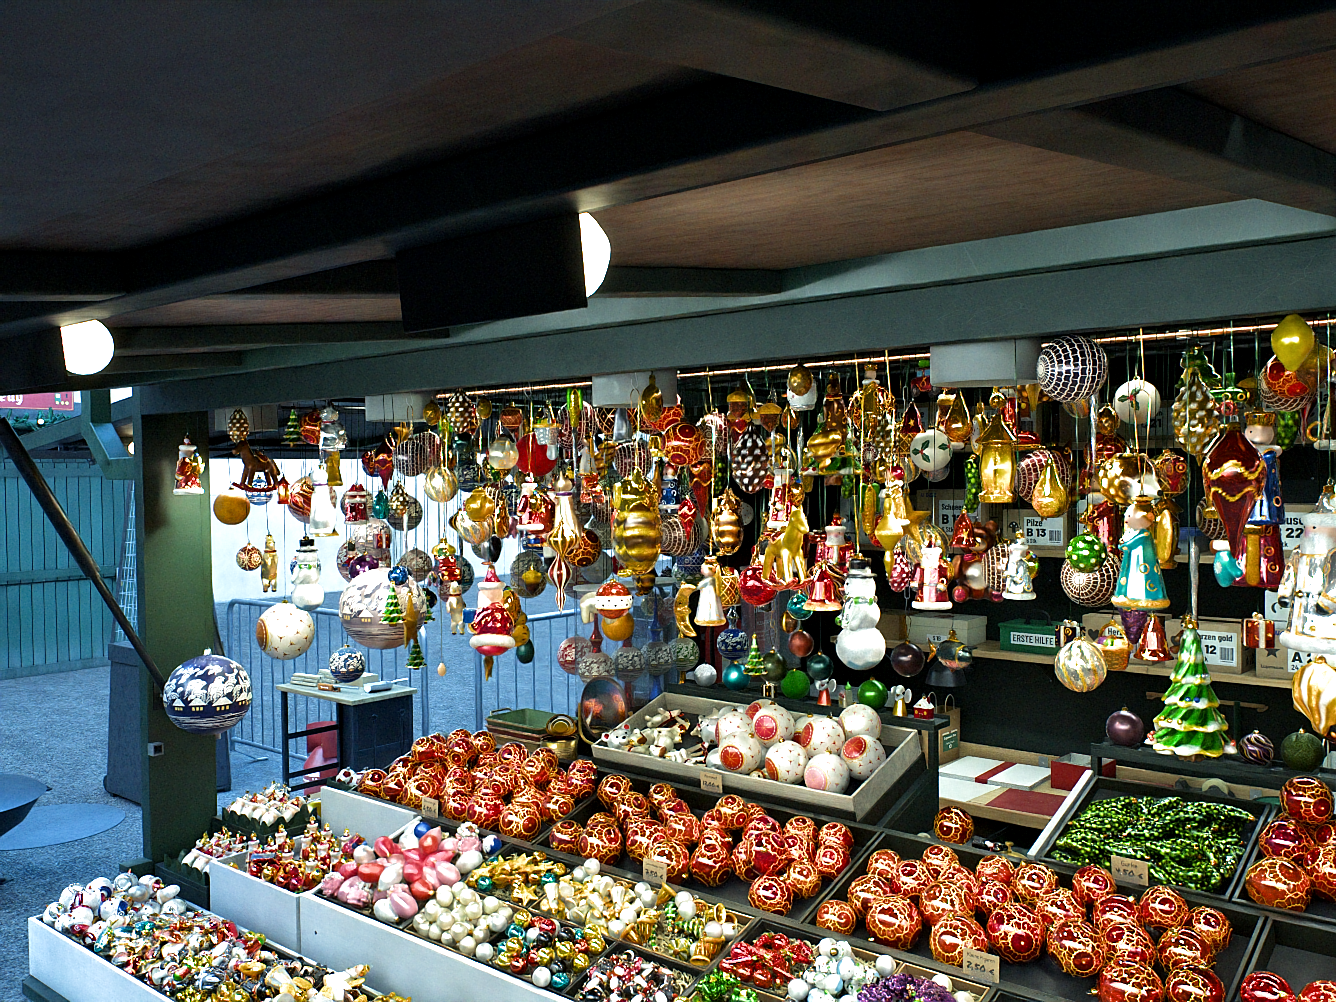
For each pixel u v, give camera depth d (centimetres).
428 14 20.1
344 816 241.5
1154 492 125.3
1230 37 30.1
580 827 206.4
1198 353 132.7
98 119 25.2
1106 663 133.5
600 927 179.9
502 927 181.5
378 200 53.2
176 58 21.4
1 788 502.5
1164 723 110.9
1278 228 91.6
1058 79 33.2
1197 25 30.2
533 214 50.7
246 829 242.5
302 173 50.5
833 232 91.3
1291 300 99.9
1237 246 97.0
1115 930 149.0
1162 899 150.8
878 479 160.9
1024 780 351.0
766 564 144.7
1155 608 111.7
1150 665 328.3
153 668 237.8
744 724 217.5
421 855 209.2
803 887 178.7
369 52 22.0
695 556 326.5
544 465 204.6
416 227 52.0
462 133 45.3
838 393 154.2
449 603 220.4
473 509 177.4
